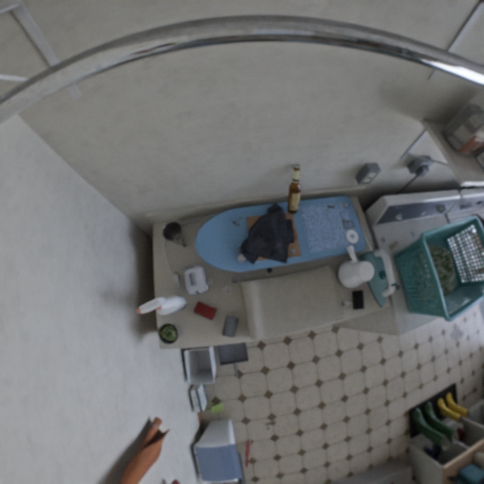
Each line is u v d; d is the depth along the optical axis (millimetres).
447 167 793
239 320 835
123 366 652
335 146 649
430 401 1233
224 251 852
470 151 416
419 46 112
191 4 226
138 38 109
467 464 650
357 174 831
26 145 349
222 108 470
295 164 736
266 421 1355
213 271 911
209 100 441
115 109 404
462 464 661
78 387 403
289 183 862
